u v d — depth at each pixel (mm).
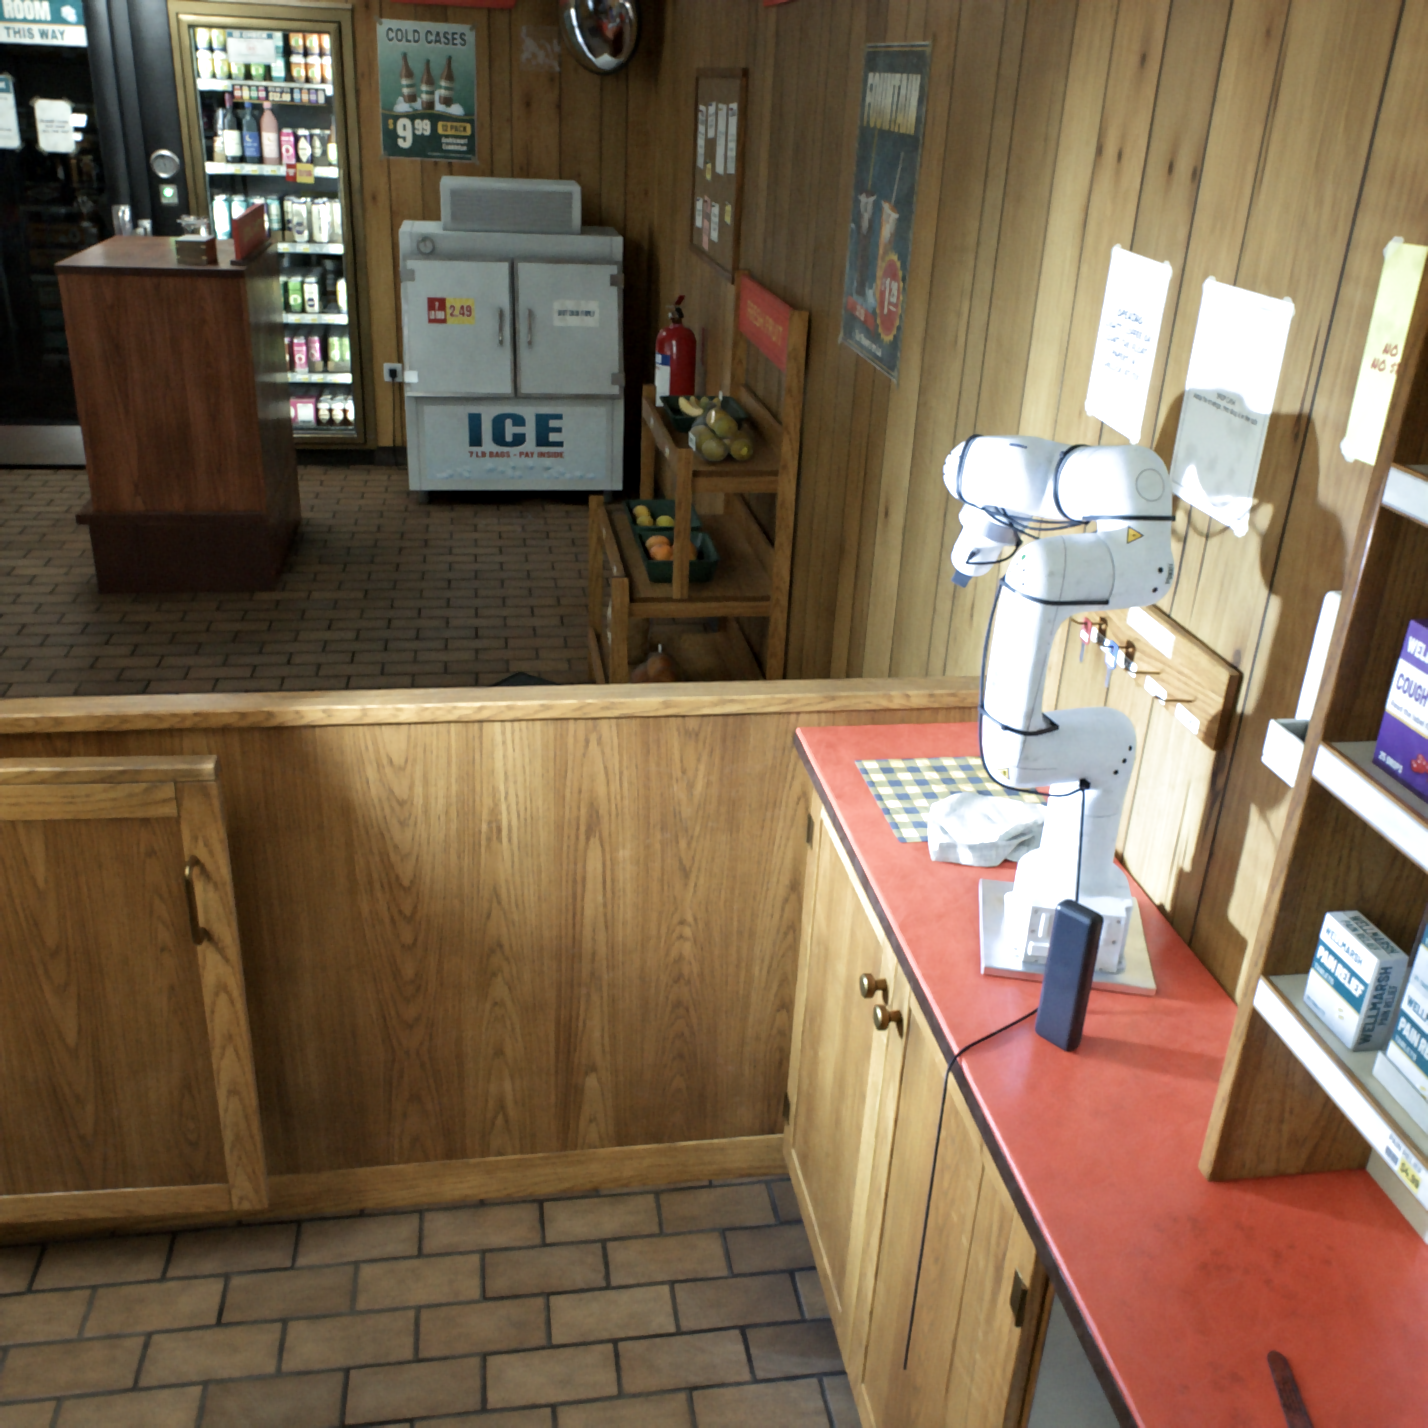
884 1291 1774
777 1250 2304
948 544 2393
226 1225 2300
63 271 4511
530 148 6224
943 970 1527
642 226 6443
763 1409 2027
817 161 3235
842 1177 1976
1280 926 1128
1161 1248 1170
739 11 4123
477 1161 2341
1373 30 1231
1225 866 1516
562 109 6178
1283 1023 1114
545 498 6329
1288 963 1147
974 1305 1436
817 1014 2104
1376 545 991
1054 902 1503
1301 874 1109
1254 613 1446
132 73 5816
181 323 4647
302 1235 2288
